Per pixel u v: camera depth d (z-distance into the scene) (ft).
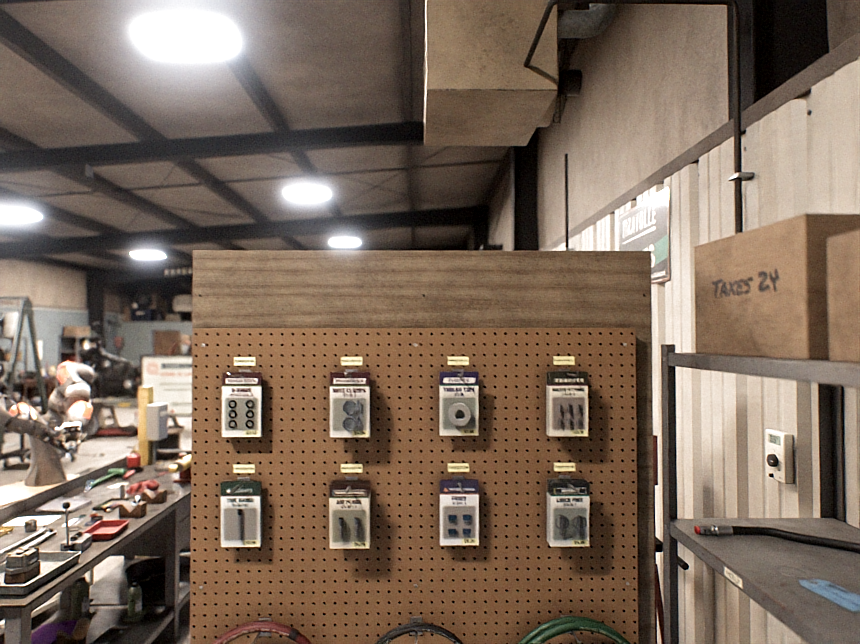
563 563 4.647
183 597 12.093
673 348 4.746
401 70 18.283
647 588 4.736
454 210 36.380
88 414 12.047
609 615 4.644
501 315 4.766
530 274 4.779
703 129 9.050
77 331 46.717
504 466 4.656
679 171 7.567
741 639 6.150
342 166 27.729
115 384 36.548
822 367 2.874
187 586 12.617
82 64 16.383
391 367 4.659
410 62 16.552
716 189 6.621
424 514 4.636
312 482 4.626
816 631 2.921
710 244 4.318
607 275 4.790
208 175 27.094
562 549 4.649
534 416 4.670
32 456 12.766
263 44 15.892
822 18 6.343
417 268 4.763
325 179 29.912
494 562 4.637
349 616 4.607
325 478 4.629
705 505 6.883
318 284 4.745
